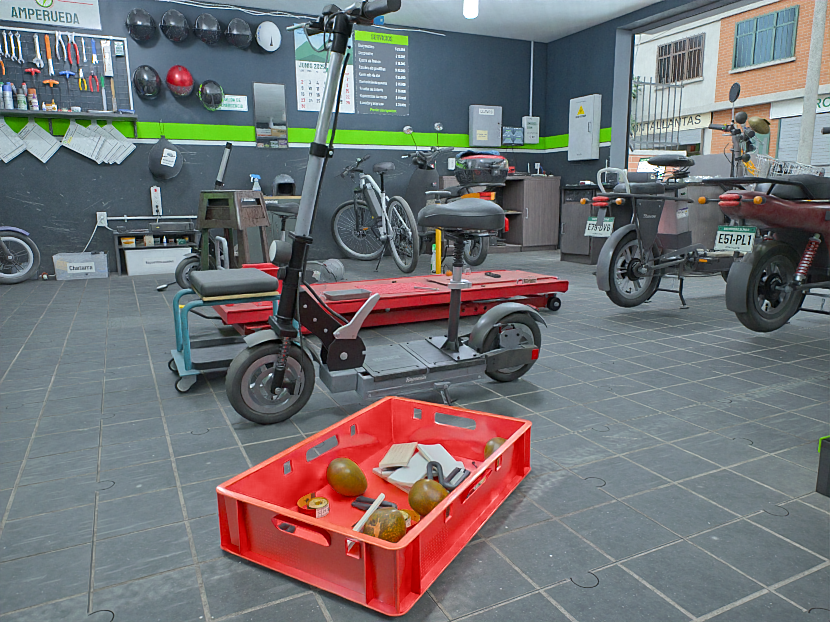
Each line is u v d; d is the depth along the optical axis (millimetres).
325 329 1722
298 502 1247
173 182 5602
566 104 6922
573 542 1128
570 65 6804
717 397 1917
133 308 3638
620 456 1498
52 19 4987
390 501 1281
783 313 2682
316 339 2776
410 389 1823
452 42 6589
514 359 1986
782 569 1040
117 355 2536
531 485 1351
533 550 1104
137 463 1492
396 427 1576
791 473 1394
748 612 935
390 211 5192
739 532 1155
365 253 6168
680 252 3329
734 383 2056
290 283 1639
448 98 6678
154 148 5345
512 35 6762
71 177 5243
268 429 1700
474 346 2005
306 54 5933
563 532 1162
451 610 947
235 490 1118
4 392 2064
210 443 1608
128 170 5424
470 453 1474
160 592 1000
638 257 3286
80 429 1723
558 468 1433
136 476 1422
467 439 1473
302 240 1607
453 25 6336
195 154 5644
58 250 5290
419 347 1977
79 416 1823
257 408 1703
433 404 1516
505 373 2088
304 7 5676
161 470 1451
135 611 955
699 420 1725
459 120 6781
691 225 4702
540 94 7191
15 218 5115
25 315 3459
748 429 1655
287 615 941
